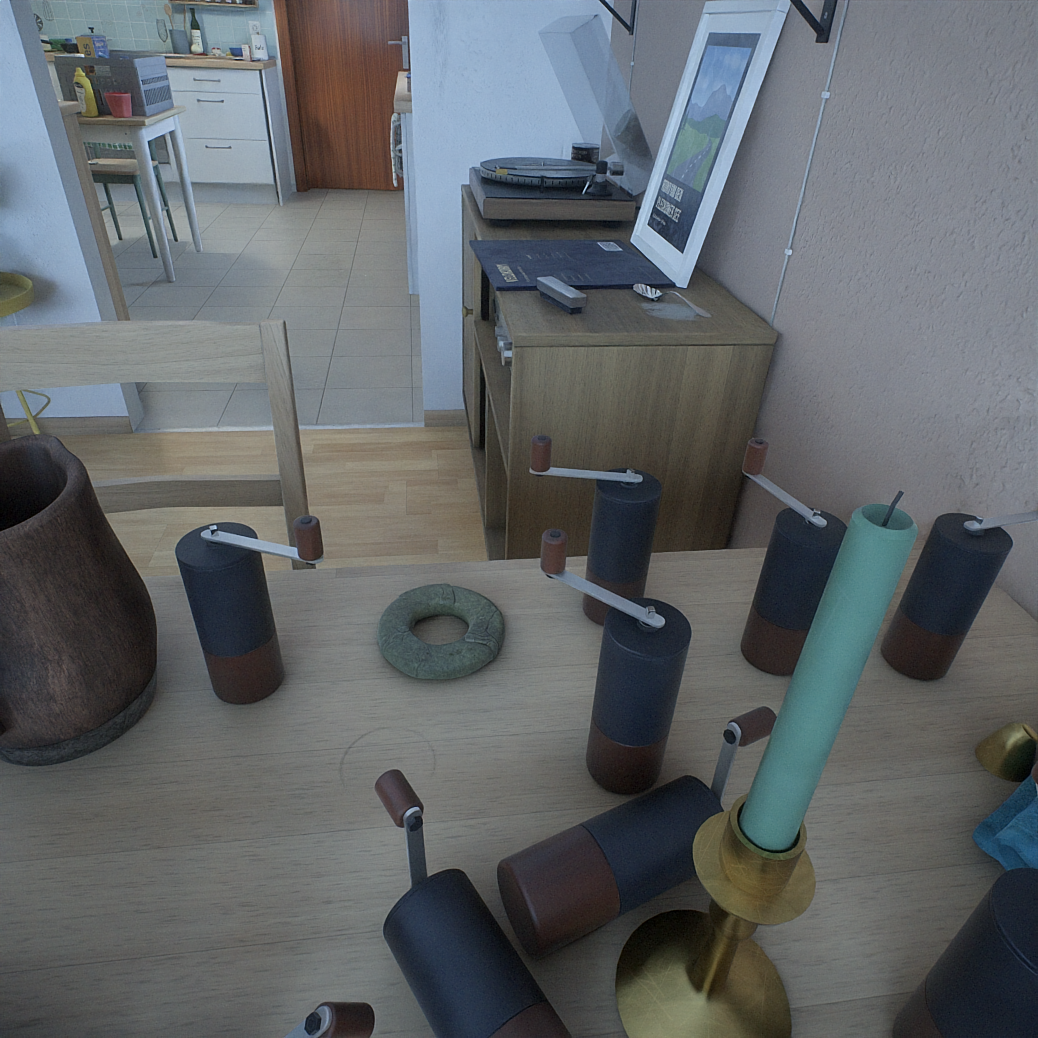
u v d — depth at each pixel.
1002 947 0.281
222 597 0.460
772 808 0.267
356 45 5.530
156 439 2.379
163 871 0.414
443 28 1.909
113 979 0.367
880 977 0.383
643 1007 0.357
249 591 0.470
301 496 0.933
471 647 0.551
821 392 1.004
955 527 0.518
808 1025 0.363
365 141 5.896
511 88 2.006
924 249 0.790
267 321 0.845
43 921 0.389
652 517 0.545
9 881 0.406
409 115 2.896
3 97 1.867
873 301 0.881
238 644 0.484
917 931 0.404
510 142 2.080
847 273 0.932
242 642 0.485
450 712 0.519
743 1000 0.355
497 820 0.450
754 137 1.169
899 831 0.455
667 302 1.184
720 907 0.317
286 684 0.535
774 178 1.110
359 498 2.134
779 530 0.509
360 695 0.529
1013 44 0.663
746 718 0.395
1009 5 0.666
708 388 1.121
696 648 0.584
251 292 3.698
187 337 0.843
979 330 0.717
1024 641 0.608
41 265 2.097
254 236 4.653
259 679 0.508
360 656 0.561
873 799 0.474
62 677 0.429
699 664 0.569
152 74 3.542
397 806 0.343
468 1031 0.315
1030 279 0.655
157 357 0.853
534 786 0.471
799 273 1.049
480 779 0.474
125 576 0.465
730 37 1.196
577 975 0.377
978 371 0.720
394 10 5.440
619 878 0.377
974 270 0.720
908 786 0.483
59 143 1.986
